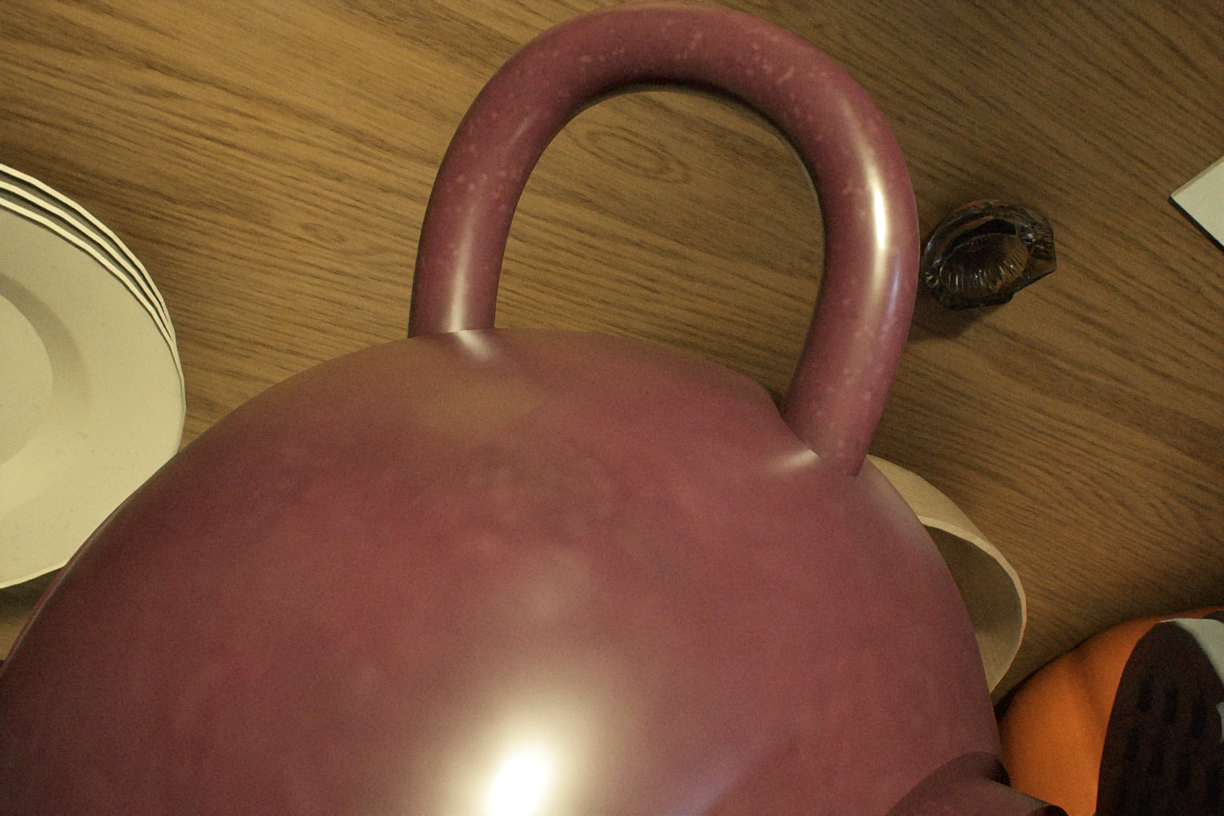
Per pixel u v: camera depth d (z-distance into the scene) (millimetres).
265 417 121
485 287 144
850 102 126
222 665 103
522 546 106
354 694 100
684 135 532
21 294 496
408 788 98
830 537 117
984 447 692
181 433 539
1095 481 728
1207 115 572
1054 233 602
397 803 97
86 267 485
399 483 110
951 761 118
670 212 556
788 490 118
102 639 110
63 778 105
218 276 537
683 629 106
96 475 552
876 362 124
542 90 139
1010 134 561
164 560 111
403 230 539
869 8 509
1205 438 721
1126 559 783
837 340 124
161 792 101
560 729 100
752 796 104
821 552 116
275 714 100
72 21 456
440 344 128
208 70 478
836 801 108
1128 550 778
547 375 120
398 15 477
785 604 111
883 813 110
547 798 99
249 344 563
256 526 110
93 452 545
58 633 114
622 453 113
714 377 128
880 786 111
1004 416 679
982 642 681
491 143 141
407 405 117
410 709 100
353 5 471
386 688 100
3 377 526
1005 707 871
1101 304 638
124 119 484
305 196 520
